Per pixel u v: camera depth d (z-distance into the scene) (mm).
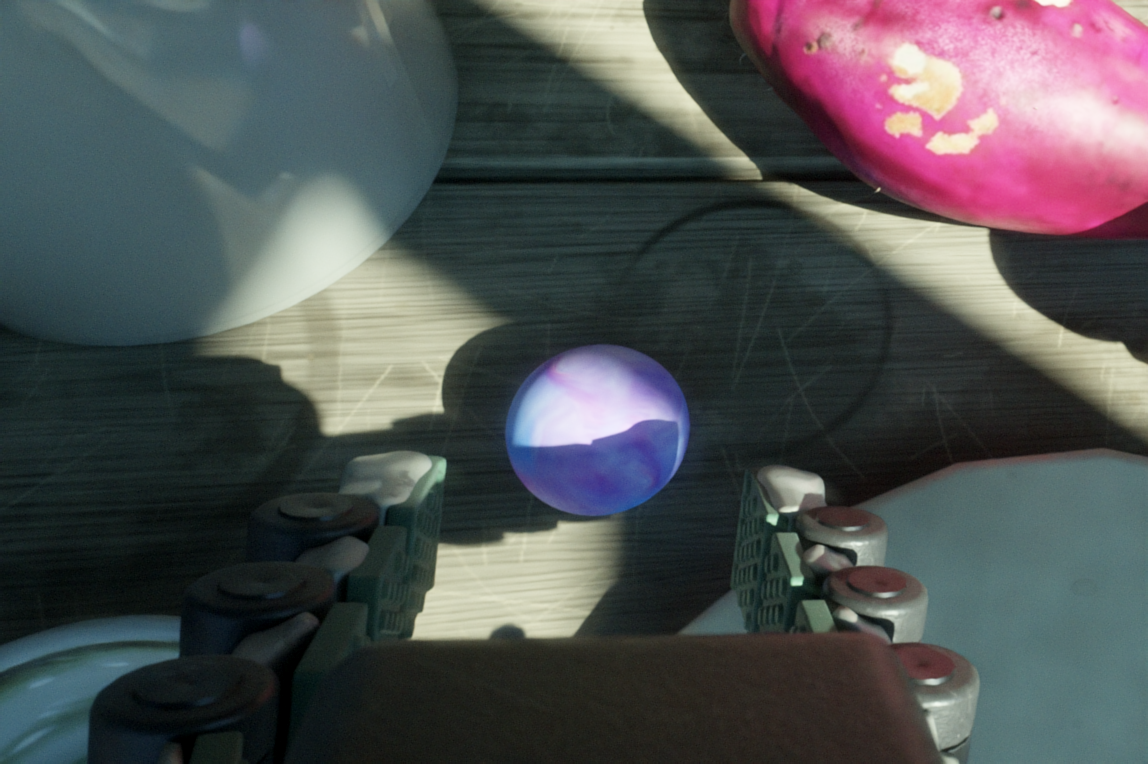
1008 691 242
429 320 277
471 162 294
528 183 295
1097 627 250
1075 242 312
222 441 260
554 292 284
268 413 263
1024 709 241
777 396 283
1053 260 309
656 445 244
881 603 162
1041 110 260
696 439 276
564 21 312
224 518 254
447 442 267
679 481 272
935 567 249
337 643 133
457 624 253
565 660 66
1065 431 291
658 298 288
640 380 245
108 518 251
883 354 291
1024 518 256
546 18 311
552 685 63
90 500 251
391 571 157
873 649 73
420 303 278
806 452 279
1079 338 302
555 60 307
